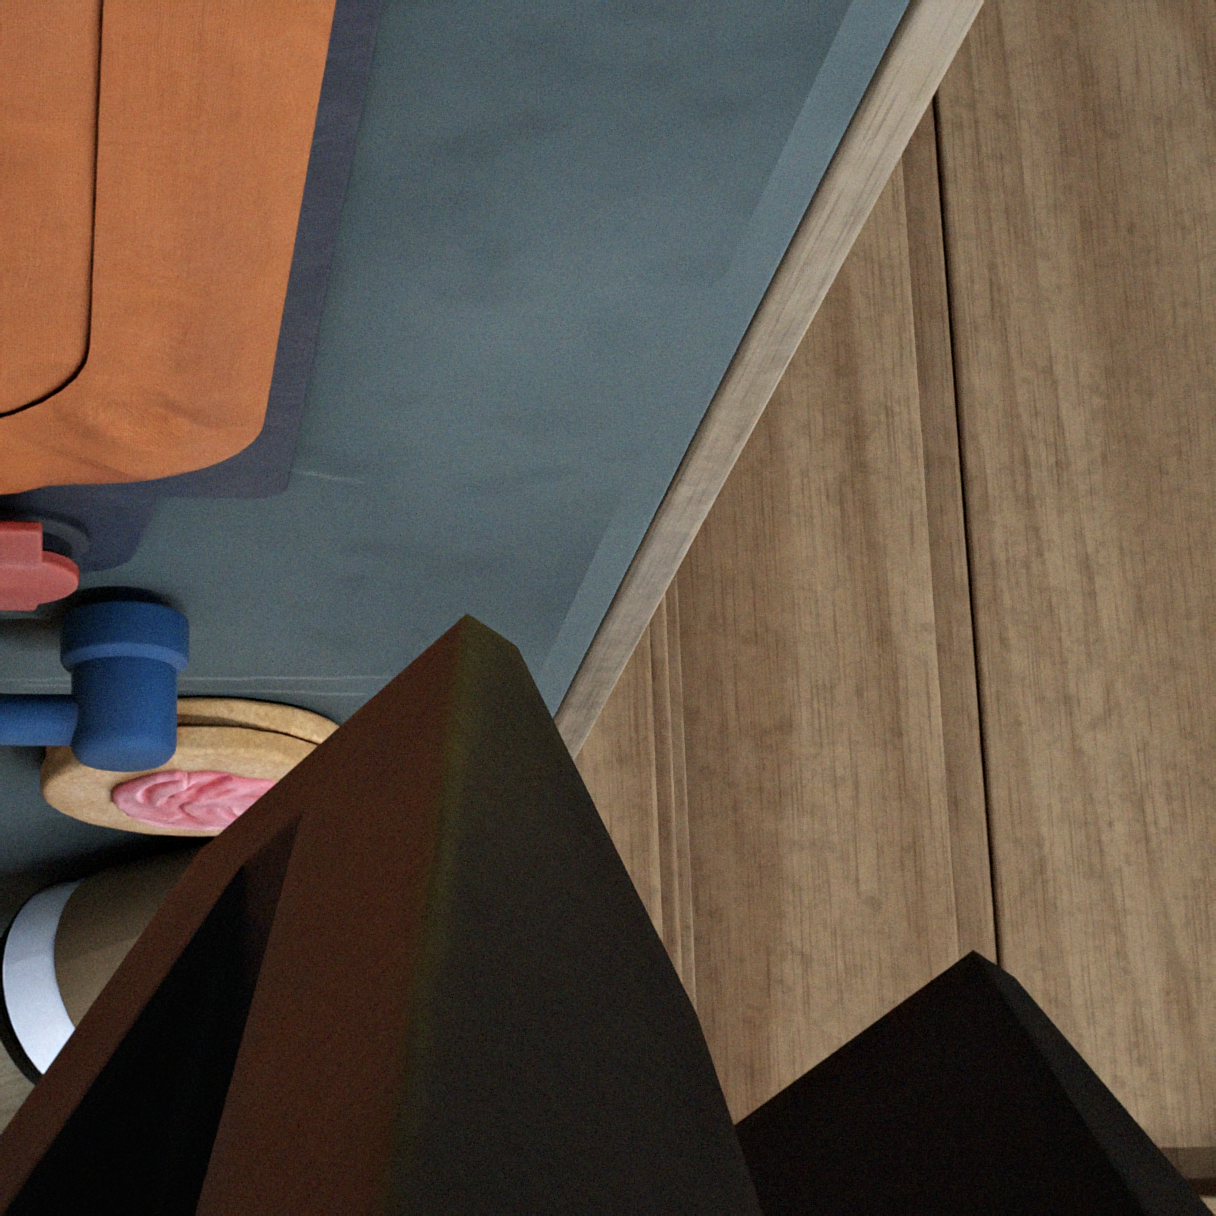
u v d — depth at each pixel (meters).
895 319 1.251
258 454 0.647
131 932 0.907
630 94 0.519
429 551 0.714
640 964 0.063
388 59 0.505
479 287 0.586
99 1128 0.069
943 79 1.313
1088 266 1.296
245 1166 0.053
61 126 0.506
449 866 0.060
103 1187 0.068
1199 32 1.338
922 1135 0.081
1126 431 1.276
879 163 0.545
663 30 0.500
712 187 0.551
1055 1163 0.076
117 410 0.609
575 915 0.062
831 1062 0.085
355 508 0.688
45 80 0.492
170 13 0.471
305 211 0.546
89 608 0.724
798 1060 1.153
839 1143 0.083
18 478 0.636
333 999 0.057
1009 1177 0.077
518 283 0.585
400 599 0.744
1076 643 1.244
